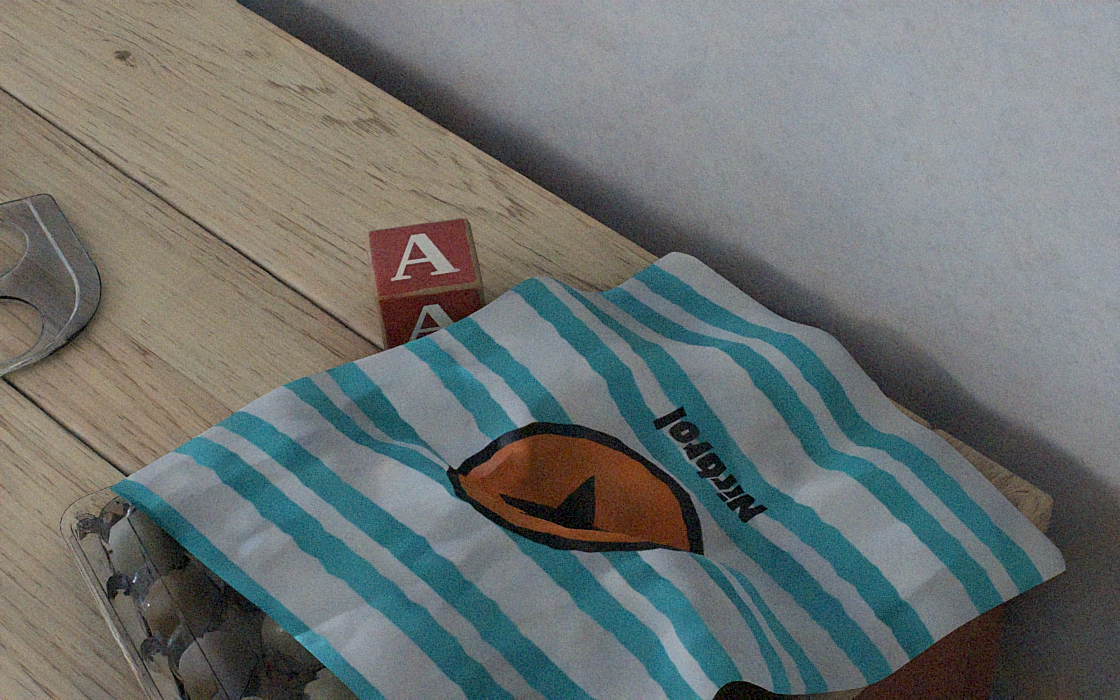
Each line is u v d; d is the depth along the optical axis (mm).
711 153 951
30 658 847
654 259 962
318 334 945
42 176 1017
